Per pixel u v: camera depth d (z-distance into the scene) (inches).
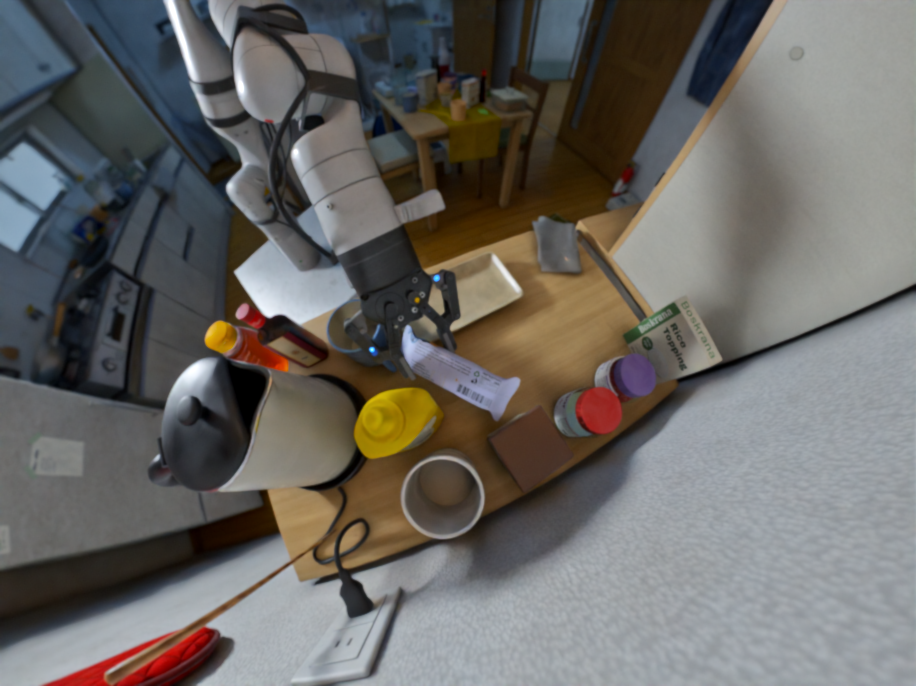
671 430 10.43
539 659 3.23
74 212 25.80
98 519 12.55
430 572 9.06
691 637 2.11
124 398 24.79
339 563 7.41
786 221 6.50
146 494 19.47
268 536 36.12
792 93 3.96
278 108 5.54
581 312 16.73
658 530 5.16
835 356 4.74
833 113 3.07
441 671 3.67
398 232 8.49
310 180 6.85
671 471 7.38
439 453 10.34
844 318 5.55
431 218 60.70
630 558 4.84
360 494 12.78
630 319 16.45
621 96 53.00
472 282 17.51
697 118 38.61
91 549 10.42
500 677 3.10
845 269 4.74
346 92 6.03
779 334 8.36
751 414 6.60
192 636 4.73
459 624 5.23
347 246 7.93
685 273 12.93
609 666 2.44
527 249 18.87
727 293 10.68
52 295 21.66
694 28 26.66
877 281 3.64
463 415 14.42
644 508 6.48
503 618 4.90
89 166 29.39
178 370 36.40
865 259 3.90
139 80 42.54
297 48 4.66
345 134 6.48
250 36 3.89
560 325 16.39
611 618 3.44
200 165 81.45
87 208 27.75
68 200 24.75
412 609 6.65
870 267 3.79
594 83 57.47
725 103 6.48
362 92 92.23
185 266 45.56
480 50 76.15
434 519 9.91
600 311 16.73
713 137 7.84
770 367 8.11
